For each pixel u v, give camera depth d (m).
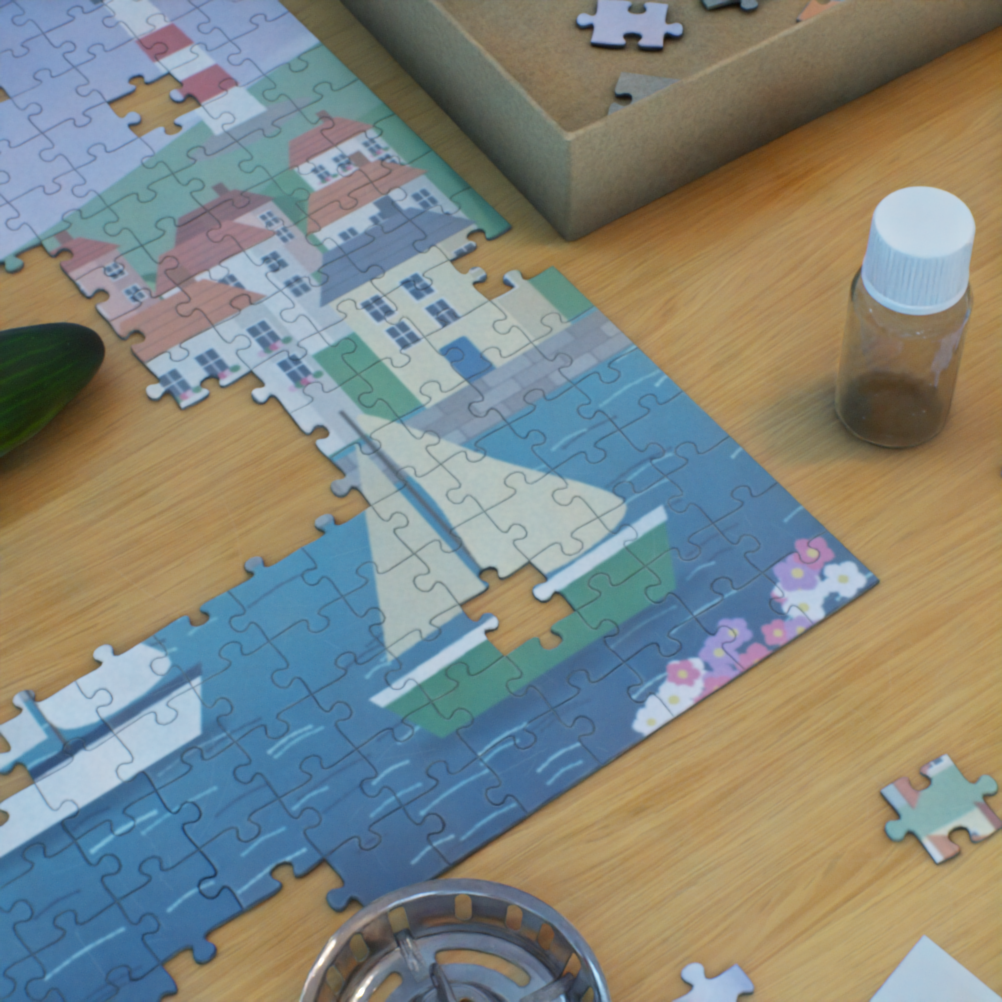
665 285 0.758
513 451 0.714
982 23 0.823
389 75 0.826
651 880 0.622
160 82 0.827
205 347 0.744
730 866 0.624
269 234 0.775
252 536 0.699
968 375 0.730
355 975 0.605
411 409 0.726
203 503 0.707
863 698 0.656
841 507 0.699
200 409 0.731
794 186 0.785
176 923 0.617
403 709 0.656
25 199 0.789
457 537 0.694
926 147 0.794
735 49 0.824
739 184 0.786
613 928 0.614
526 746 0.648
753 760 0.645
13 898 0.623
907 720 0.651
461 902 0.620
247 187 0.790
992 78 0.815
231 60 0.830
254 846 0.630
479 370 0.735
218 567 0.692
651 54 0.824
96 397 0.735
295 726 0.654
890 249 0.648
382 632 0.673
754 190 0.784
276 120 0.811
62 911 0.620
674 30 0.827
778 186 0.785
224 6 0.849
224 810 0.638
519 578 0.686
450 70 0.788
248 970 0.610
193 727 0.655
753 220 0.775
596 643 0.668
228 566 0.692
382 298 0.755
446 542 0.693
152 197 0.788
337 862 0.627
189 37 0.839
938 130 0.799
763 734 0.650
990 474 0.705
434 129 0.807
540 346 0.740
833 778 0.640
